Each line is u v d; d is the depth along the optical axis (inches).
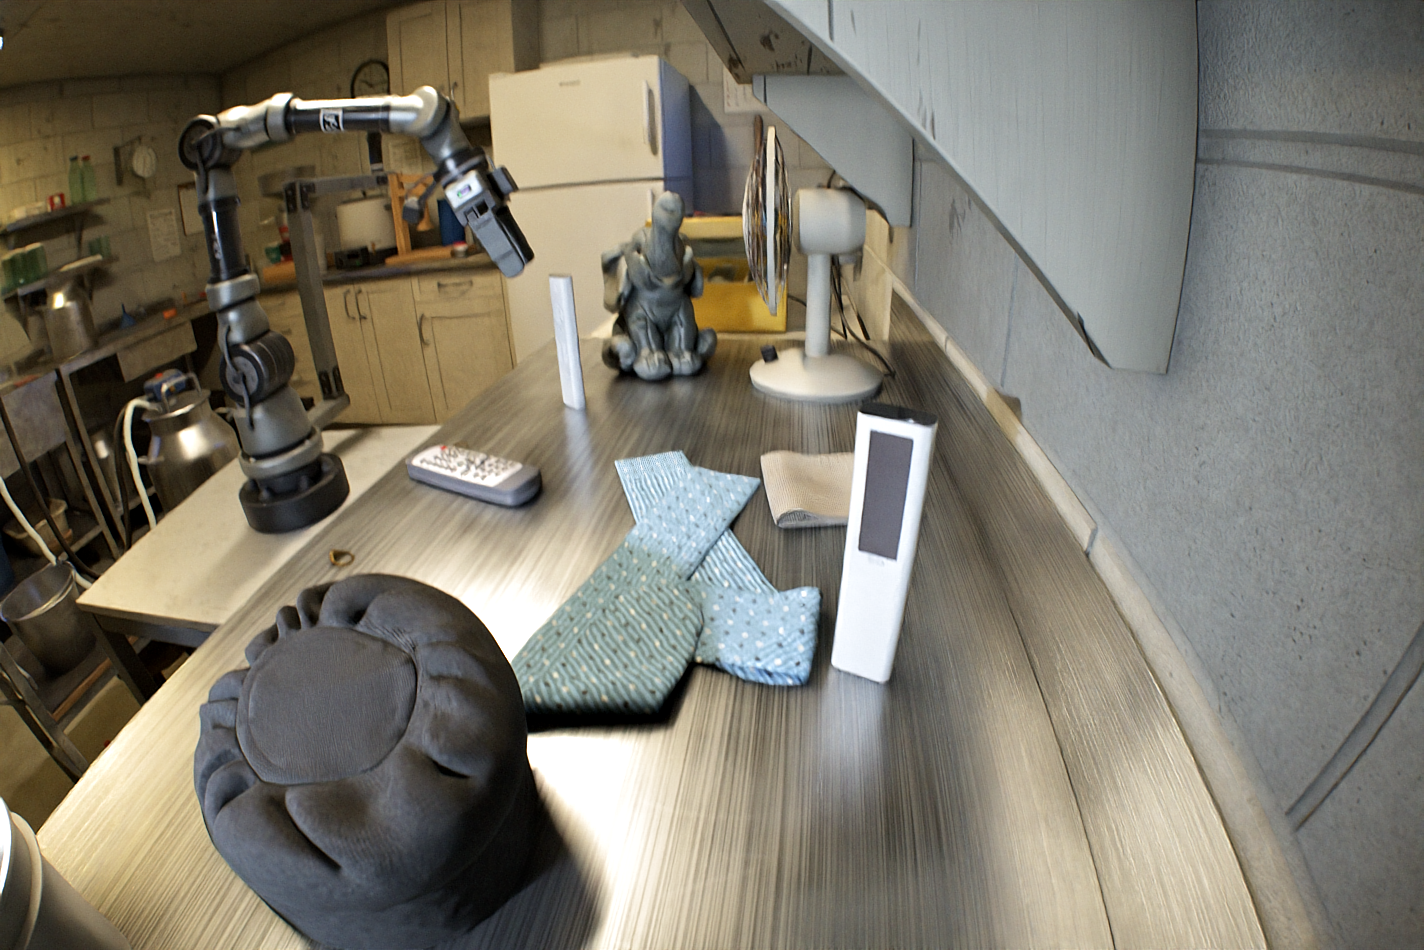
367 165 108.49
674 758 12.37
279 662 9.63
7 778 32.59
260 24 80.22
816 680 14.32
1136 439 10.00
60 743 27.93
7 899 3.28
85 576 69.47
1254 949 3.87
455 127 24.30
